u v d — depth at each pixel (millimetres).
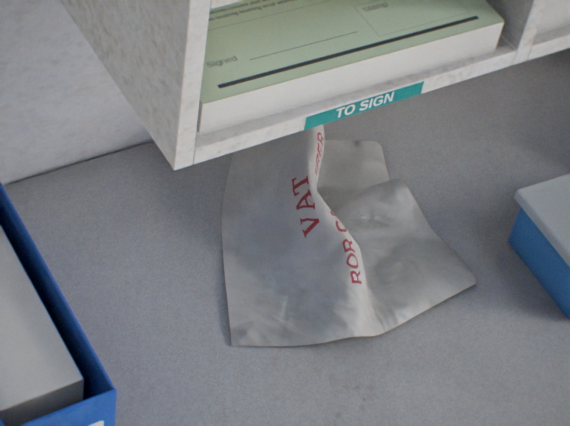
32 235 1074
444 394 1018
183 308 1042
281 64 718
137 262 1069
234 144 710
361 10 763
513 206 1177
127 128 1152
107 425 808
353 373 1020
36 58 1036
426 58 761
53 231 1080
